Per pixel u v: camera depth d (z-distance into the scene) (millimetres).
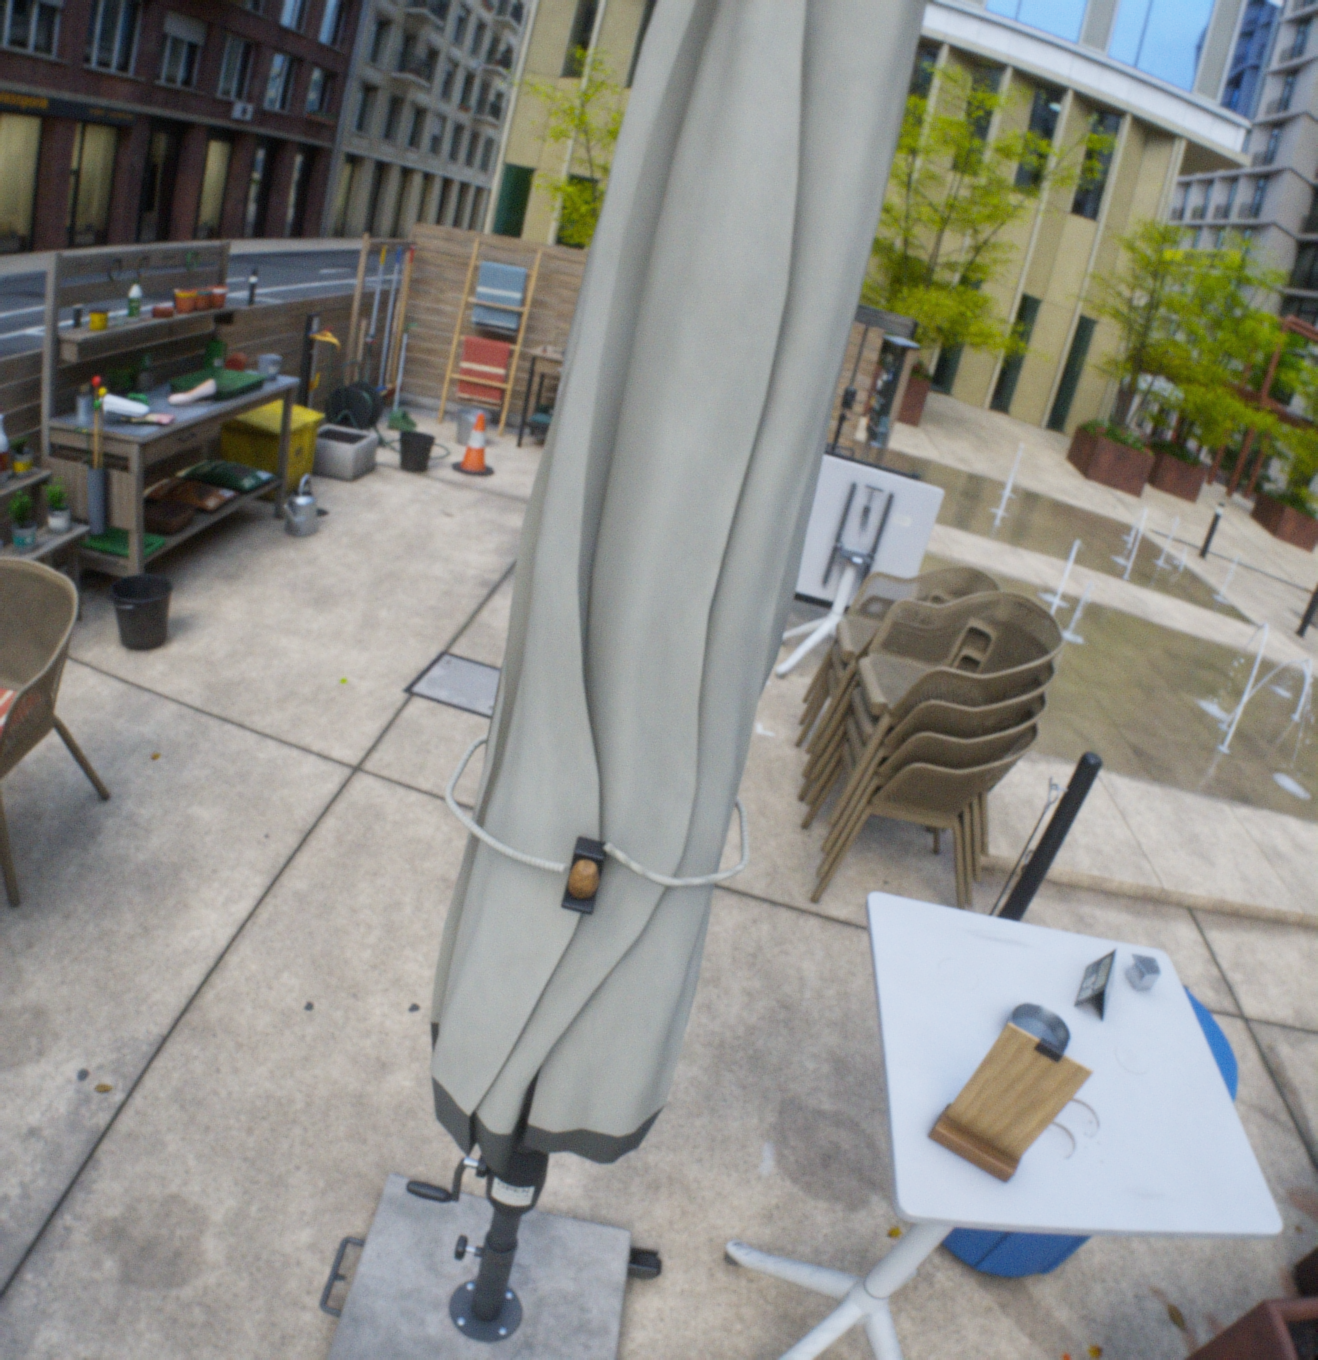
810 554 4694
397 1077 2067
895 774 2829
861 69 536
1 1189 1426
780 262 580
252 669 3602
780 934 2884
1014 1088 893
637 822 776
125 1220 1486
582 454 654
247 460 5251
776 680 4633
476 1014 893
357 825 2901
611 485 688
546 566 701
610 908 814
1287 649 8070
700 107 570
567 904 730
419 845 2889
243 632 3858
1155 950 1380
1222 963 3135
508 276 7617
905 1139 960
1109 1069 1106
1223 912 3483
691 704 727
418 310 8059
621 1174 1960
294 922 2443
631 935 831
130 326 3631
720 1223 1879
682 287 613
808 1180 2031
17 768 2645
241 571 4409
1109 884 3461
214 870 2533
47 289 3123
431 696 3741
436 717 3609
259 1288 1461
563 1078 923
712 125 567
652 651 703
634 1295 1668
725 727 763
